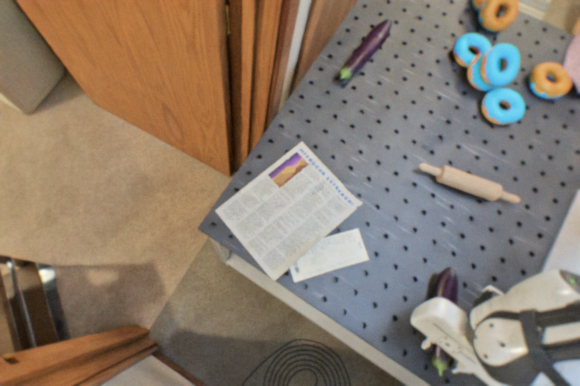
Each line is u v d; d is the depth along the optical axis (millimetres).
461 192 876
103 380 957
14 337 1193
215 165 1722
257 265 831
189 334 1593
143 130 1840
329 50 986
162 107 1408
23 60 1671
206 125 1336
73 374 831
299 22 892
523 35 996
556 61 973
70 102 1908
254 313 1615
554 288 531
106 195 1767
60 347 888
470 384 761
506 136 914
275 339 1585
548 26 1003
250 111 1140
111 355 1094
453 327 668
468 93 948
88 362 944
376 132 919
